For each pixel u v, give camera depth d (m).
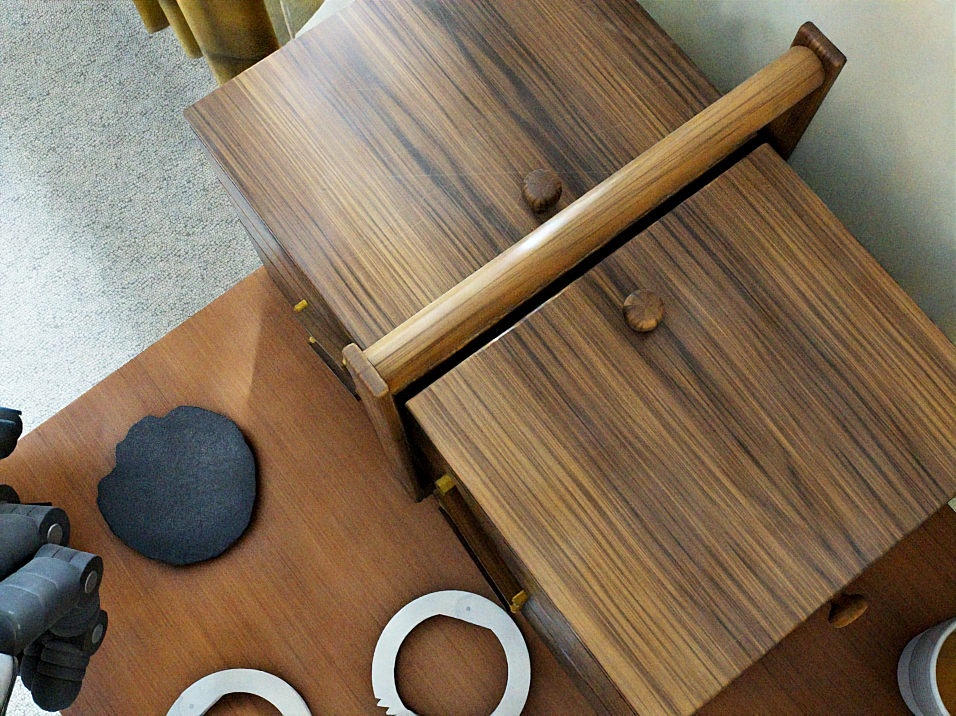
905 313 0.435
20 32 1.565
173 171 1.502
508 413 0.424
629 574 0.406
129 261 1.463
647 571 0.406
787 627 0.400
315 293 0.450
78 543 0.603
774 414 0.423
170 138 1.516
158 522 0.600
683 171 0.392
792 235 0.445
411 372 0.373
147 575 0.598
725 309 0.436
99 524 0.606
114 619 0.591
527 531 0.411
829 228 0.446
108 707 0.578
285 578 0.597
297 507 0.609
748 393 0.426
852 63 0.466
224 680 0.573
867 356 0.430
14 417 0.561
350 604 0.593
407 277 0.440
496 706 0.578
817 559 0.407
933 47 0.419
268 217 0.448
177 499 0.604
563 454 0.419
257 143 0.458
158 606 0.593
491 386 0.427
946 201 0.473
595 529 0.411
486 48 0.470
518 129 0.459
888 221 0.518
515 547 0.409
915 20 0.418
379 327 0.434
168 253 1.467
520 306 0.438
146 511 0.602
